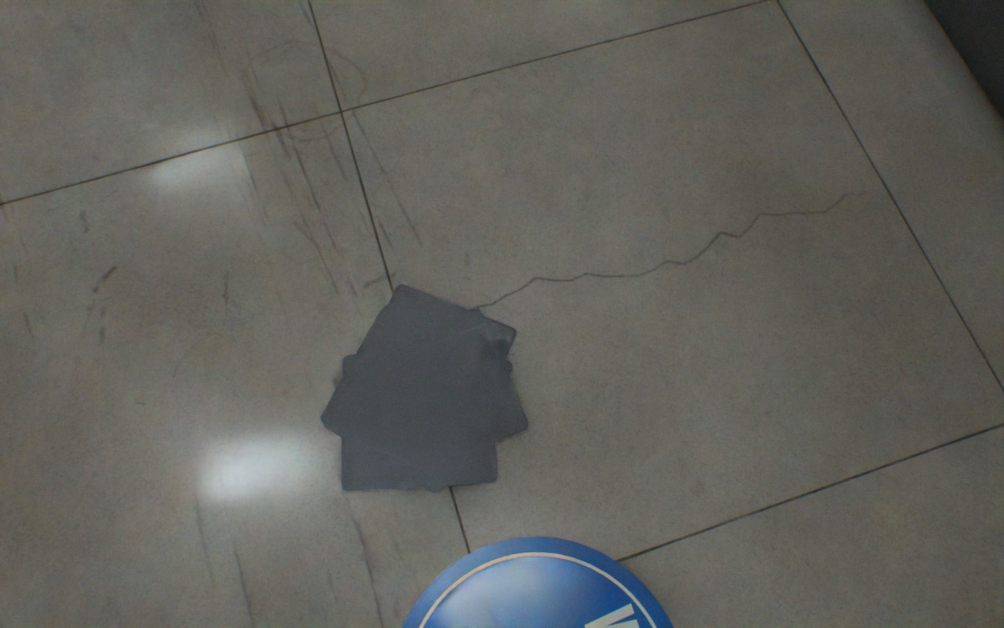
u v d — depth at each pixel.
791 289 0.747
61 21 0.869
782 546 0.659
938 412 0.702
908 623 0.636
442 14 0.872
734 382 0.712
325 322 0.734
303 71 0.843
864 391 0.709
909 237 0.768
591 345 0.726
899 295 0.744
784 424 0.698
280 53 0.852
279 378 0.714
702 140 0.809
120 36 0.861
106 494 0.675
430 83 0.836
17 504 0.672
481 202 0.782
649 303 0.741
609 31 0.863
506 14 0.872
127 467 0.683
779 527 0.664
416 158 0.801
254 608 0.640
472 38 0.859
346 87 0.834
